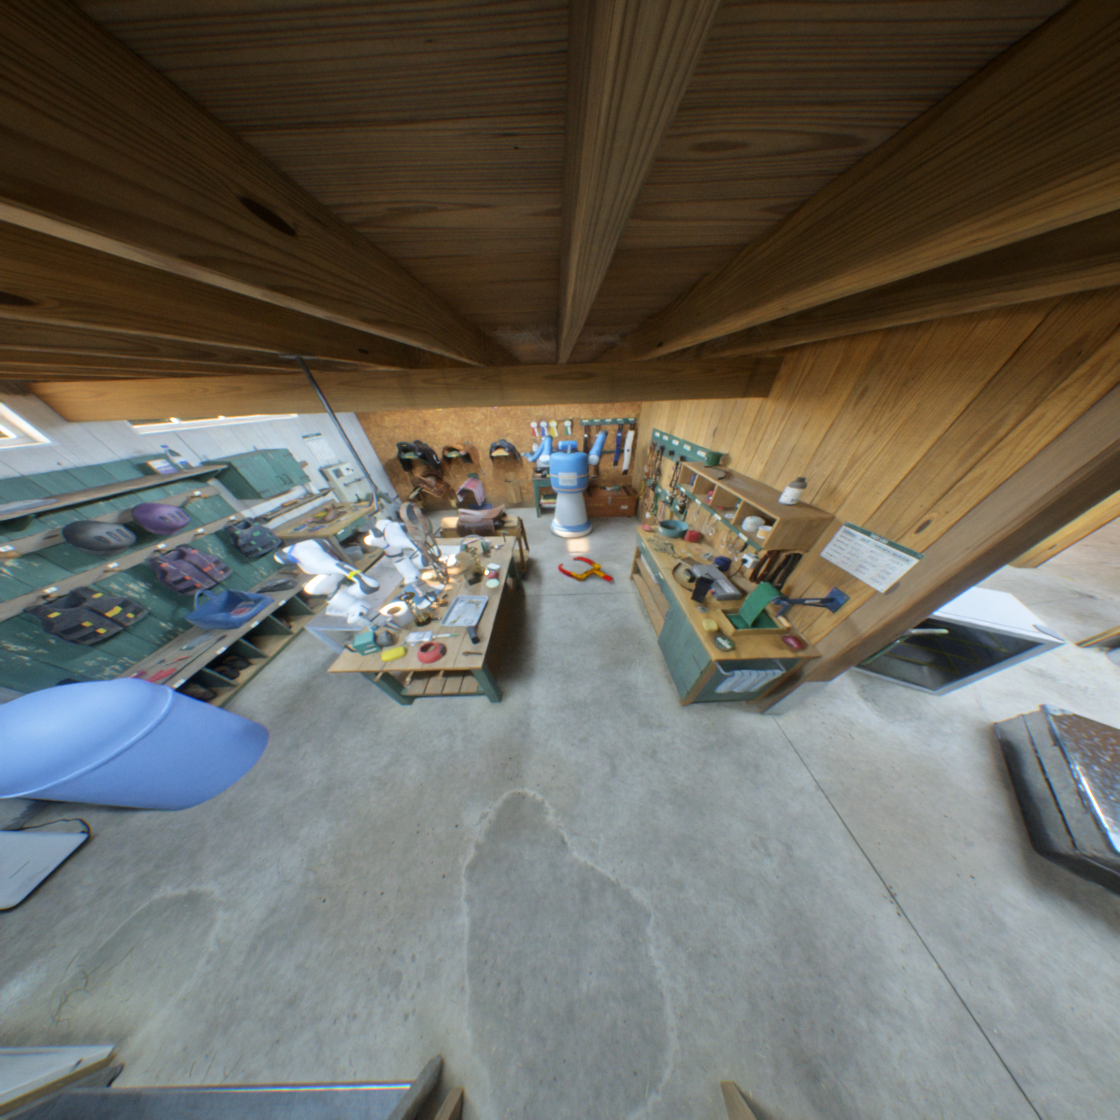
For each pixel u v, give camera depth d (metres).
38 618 1.437
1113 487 0.649
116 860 1.290
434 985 0.993
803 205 0.473
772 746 1.611
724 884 1.173
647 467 3.805
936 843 1.257
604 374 1.486
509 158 0.363
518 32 0.236
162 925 1.125
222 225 0.296
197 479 2.143
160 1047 0.912
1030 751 1.436
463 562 2.112
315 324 0.892
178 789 1.348
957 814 1.338
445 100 0.289
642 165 0.166
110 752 1.127
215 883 1.219
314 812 1.418
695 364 1.462
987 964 0.995
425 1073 0.814
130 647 1.768
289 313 0.805
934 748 1.578
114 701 1.158
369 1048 0.901
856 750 1.581
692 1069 0.858
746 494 1.492
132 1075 0.876
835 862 1.217
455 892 1.176
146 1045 0.916
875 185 0.369
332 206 0.443
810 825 1.320
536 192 0.428
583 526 3.879
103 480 1.702
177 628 1.985
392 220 0.484
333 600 1.295
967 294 0.567
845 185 0.405
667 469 3.104
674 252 0.638
